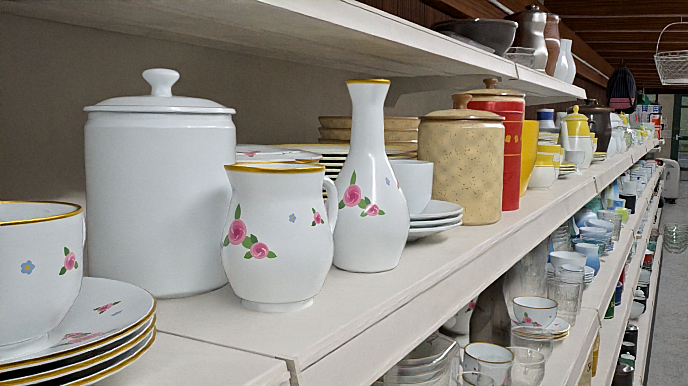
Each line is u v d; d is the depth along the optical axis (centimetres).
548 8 422.4
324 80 144.1
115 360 27.6
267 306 40.6
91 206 43.5
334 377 36.1
